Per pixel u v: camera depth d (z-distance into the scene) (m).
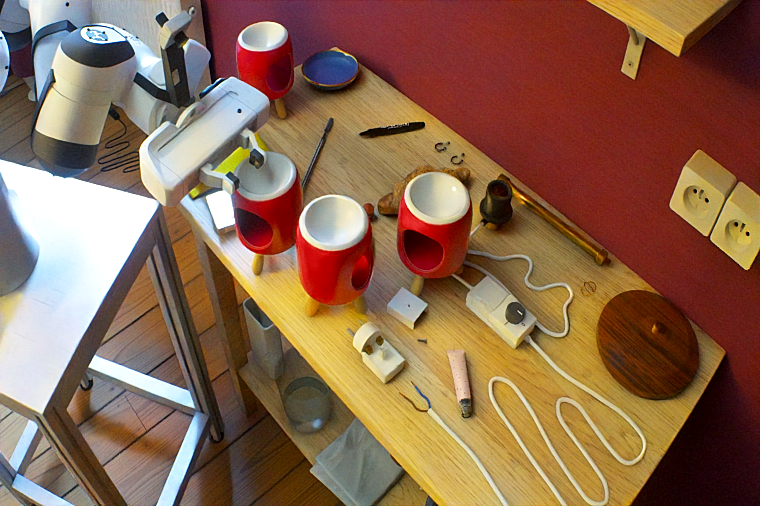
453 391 0.804
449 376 0.817
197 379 1.344
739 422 0.875
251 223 0.900
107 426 1.562
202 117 0.821
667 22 0.504
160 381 1.496
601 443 0.760
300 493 1.486
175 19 0.716
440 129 1.115
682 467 1.023
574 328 0.867
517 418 0.782
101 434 1.546
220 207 0.968
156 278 1.130
